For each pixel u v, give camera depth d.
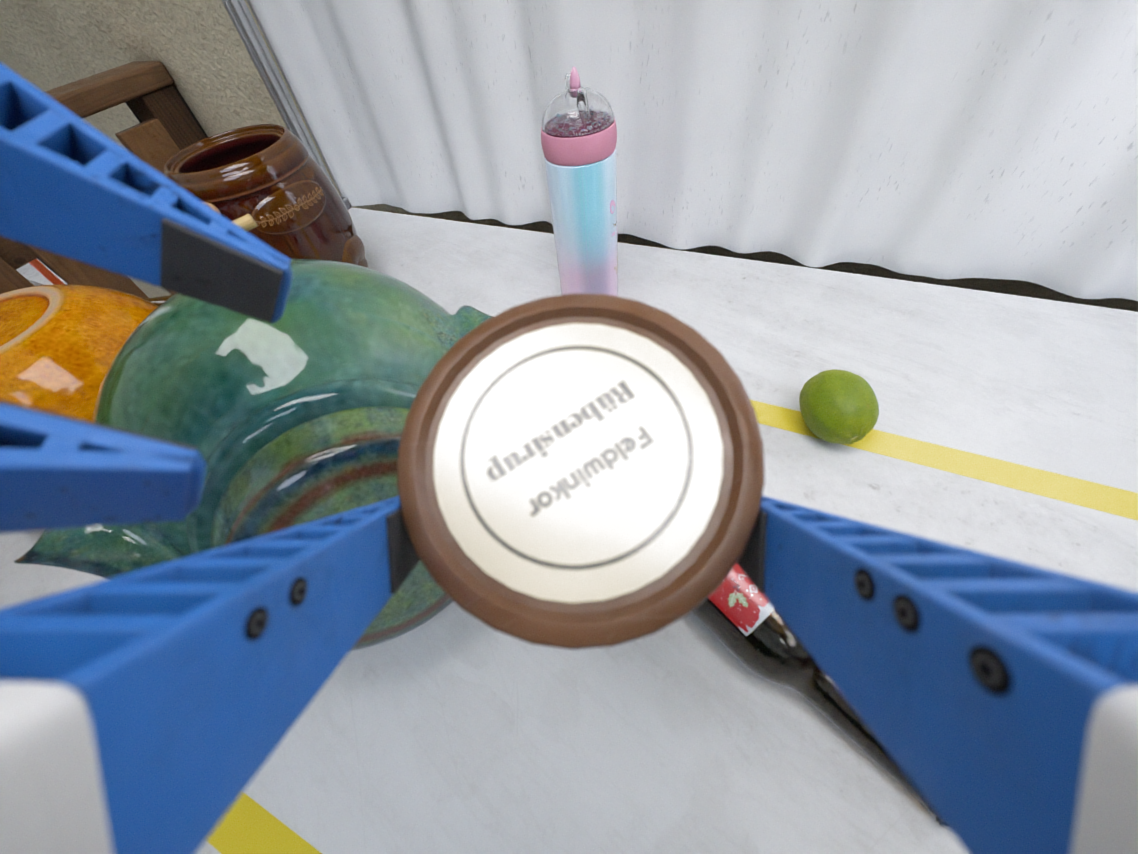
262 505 0.175
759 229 0.560
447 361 0.120
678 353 0.116
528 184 0.654
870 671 0.065
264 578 0.063
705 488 0.103
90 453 0.063
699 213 0.569
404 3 0.543
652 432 0.109
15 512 0.064
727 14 0.421
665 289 0.557
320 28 0.607
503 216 0.697
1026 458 0.366
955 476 0.363
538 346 0.120
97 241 0.093
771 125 0.472
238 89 0.900
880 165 0.465
